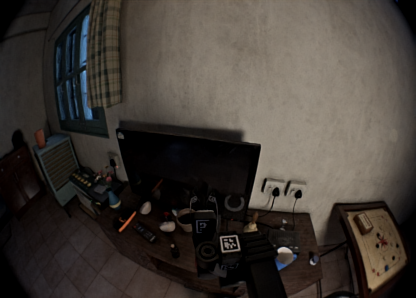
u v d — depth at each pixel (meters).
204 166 0.609
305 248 0.543
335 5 0.271
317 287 0.577
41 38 0.673
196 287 0.681
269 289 0.127
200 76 0.630
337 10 0.282
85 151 1.184
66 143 1.082
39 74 0.967
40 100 1.146
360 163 0.539
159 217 0.771
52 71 0.933
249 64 0.553
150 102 0.750
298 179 0.699
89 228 1.048
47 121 1.385
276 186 0.715
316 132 0.579
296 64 0.492
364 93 0.406
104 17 0.449
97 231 1.051
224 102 0.652
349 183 0.606
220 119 0.690
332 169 0.616
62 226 0.912
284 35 0.453
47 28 0.673
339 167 0.597
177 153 0.619
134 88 0.741
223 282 0.189
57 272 0.424
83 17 0.583
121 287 0.635
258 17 0.448
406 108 0.247
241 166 0.563
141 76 0.700
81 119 1.016
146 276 0.788
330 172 0.626
